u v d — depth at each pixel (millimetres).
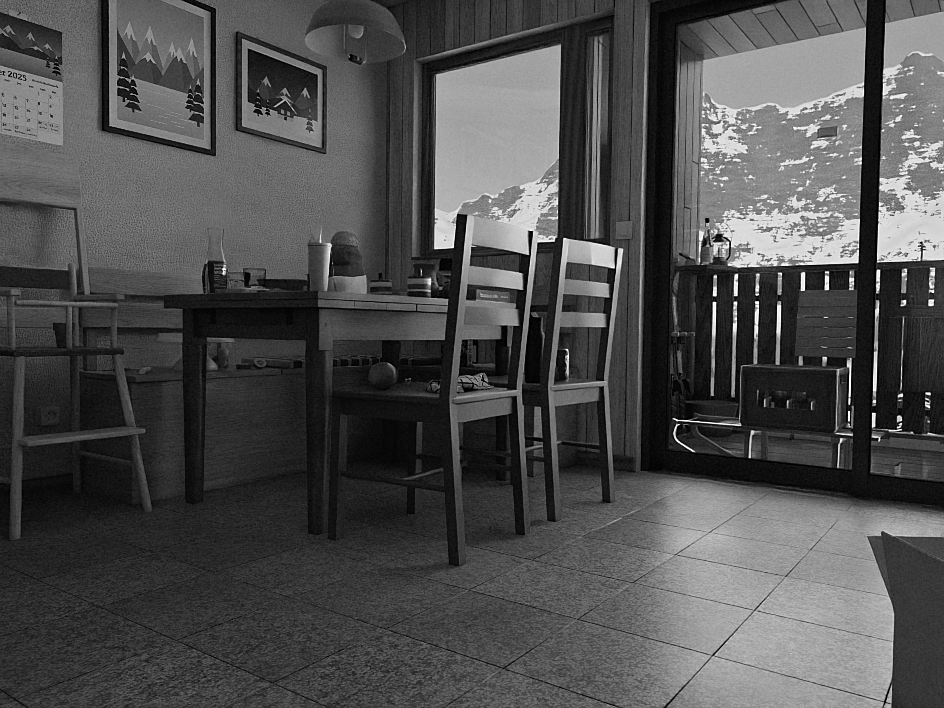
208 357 3005
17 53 2661
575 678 1376
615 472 3372
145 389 2668
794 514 2640
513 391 2306
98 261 2919
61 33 2781
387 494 2866
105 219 2937
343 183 3971
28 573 1915
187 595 1772
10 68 2644
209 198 3313
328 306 2228
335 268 2746
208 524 2403
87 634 1544
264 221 3560
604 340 2775
